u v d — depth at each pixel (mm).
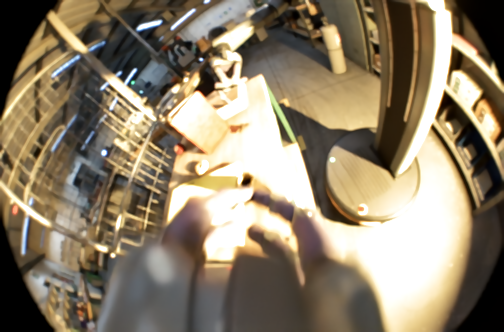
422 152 699
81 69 1948
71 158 3412
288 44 2781
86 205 3750
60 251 1762
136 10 1863
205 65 1615
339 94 1360
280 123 1567
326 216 923
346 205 667
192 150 600
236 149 456
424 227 516
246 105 559
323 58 1842
